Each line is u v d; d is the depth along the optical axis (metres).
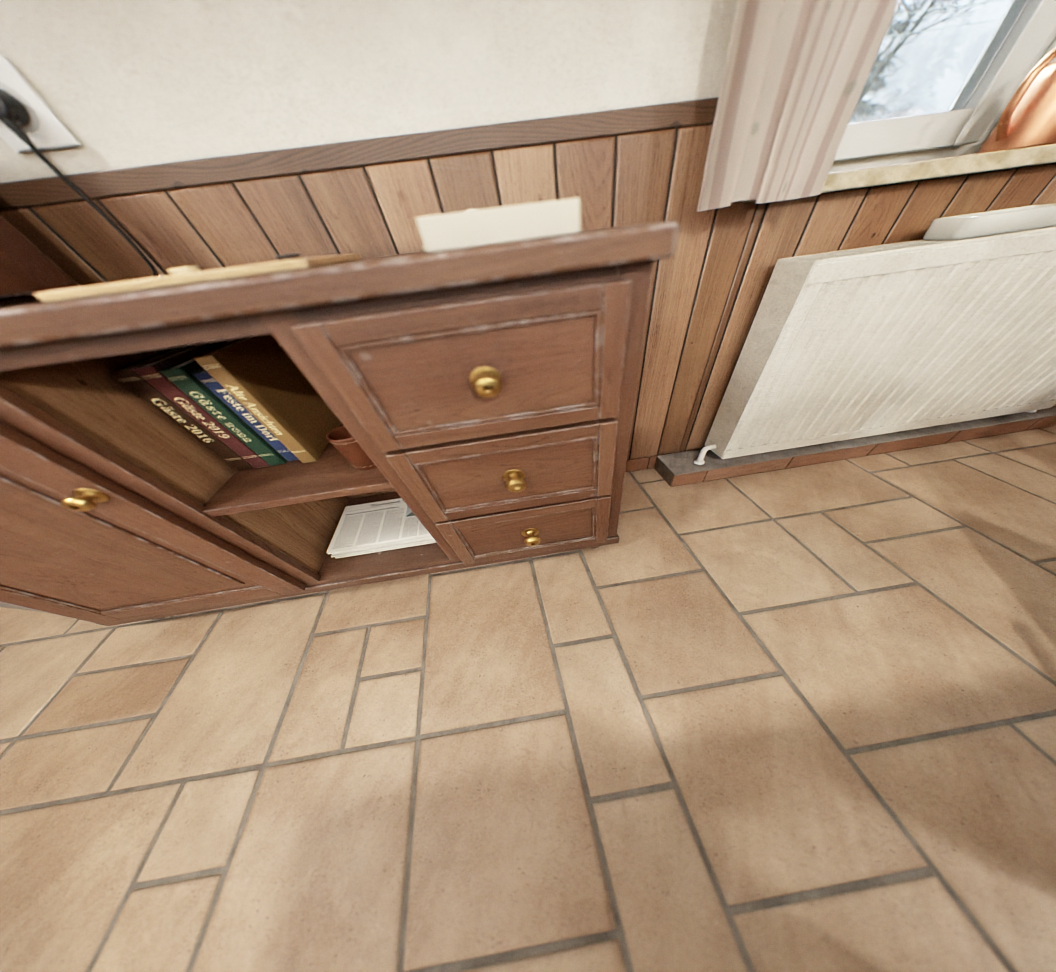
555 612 0.775
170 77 0.416
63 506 0.442
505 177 0.529
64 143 0.439
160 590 0.693
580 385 0.446
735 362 0.875
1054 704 0.549
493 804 0.523
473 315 0.350
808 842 0.458
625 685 0.637
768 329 0.722
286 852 0.504
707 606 0.748
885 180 0.580
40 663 0.810
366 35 0.412
